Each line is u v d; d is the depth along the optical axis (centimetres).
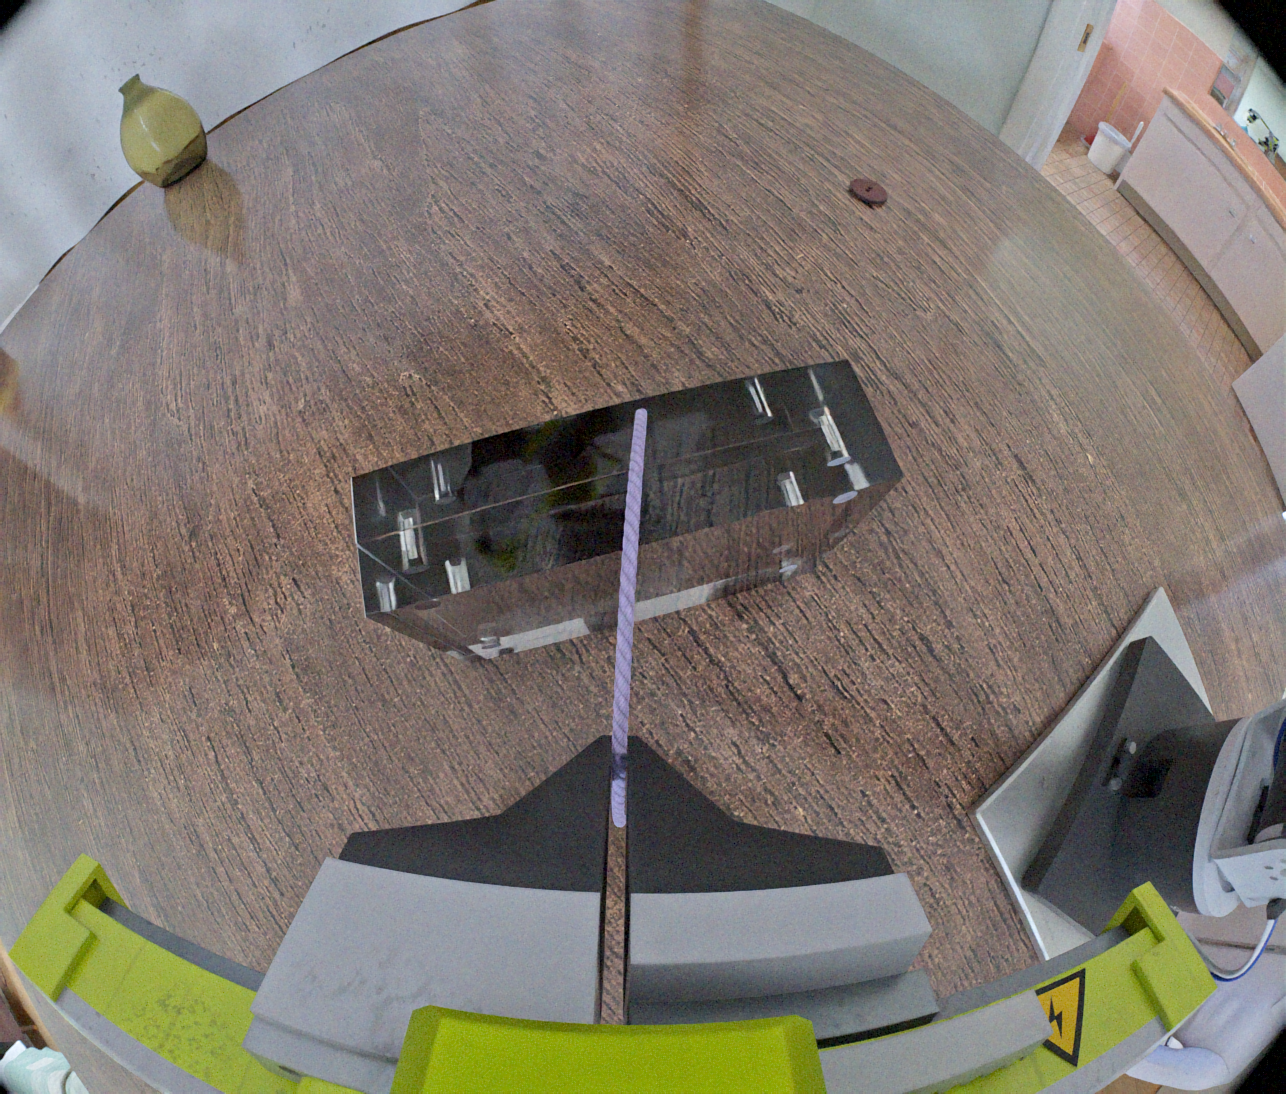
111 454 28.1
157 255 34.4
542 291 29.3
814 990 5.6
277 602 24.7
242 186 36.0
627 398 27.1
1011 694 22.3
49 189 29.2
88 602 25.0
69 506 27.2
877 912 5.8
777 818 21.4
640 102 35.6
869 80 37.9
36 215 30.8
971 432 26.2
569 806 8.9
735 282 29.2
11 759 21.7
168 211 36.8
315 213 33.2
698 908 6.1
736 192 31.7
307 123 38.6
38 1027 56.8
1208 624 22.3
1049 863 17.7
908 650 23.2
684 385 27.2
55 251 37.8
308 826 21.6
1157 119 99.7
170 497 26.7
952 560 24.3
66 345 32.6
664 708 22.9
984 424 26.4
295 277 31.1
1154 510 24.7
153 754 22.4
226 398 28.5
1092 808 18.0
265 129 39.5
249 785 22.1
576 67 38.1
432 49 41.9
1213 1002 26.7
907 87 38.0
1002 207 32.2
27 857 19.5
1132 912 5.4
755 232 30.4
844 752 22.1
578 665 23.6
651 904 6.2
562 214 31.3
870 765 21.9
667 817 8.6
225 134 40.9
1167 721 18.7
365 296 30.0
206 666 23.8
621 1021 18.9
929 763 21.7
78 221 36.8
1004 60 50.0
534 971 5.1
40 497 27.7
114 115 29.6
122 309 32.7
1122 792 18.0
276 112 40.7
